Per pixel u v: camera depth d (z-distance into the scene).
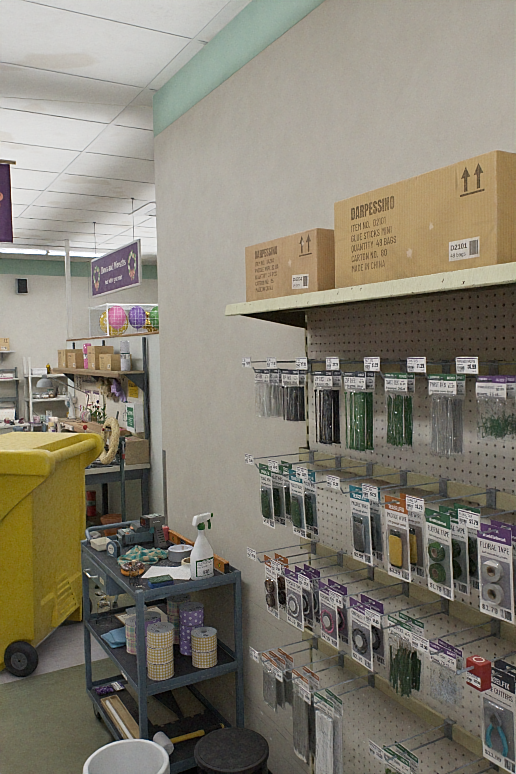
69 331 8.003
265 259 1.933
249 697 2.877
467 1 1.675
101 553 3.175
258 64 2.580
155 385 5.456
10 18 2.712
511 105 1.574
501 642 1.588
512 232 1.230
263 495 2.094
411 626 1.575
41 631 3.881
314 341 2.216
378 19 1.967
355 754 2.116
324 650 2.167
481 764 1.659
